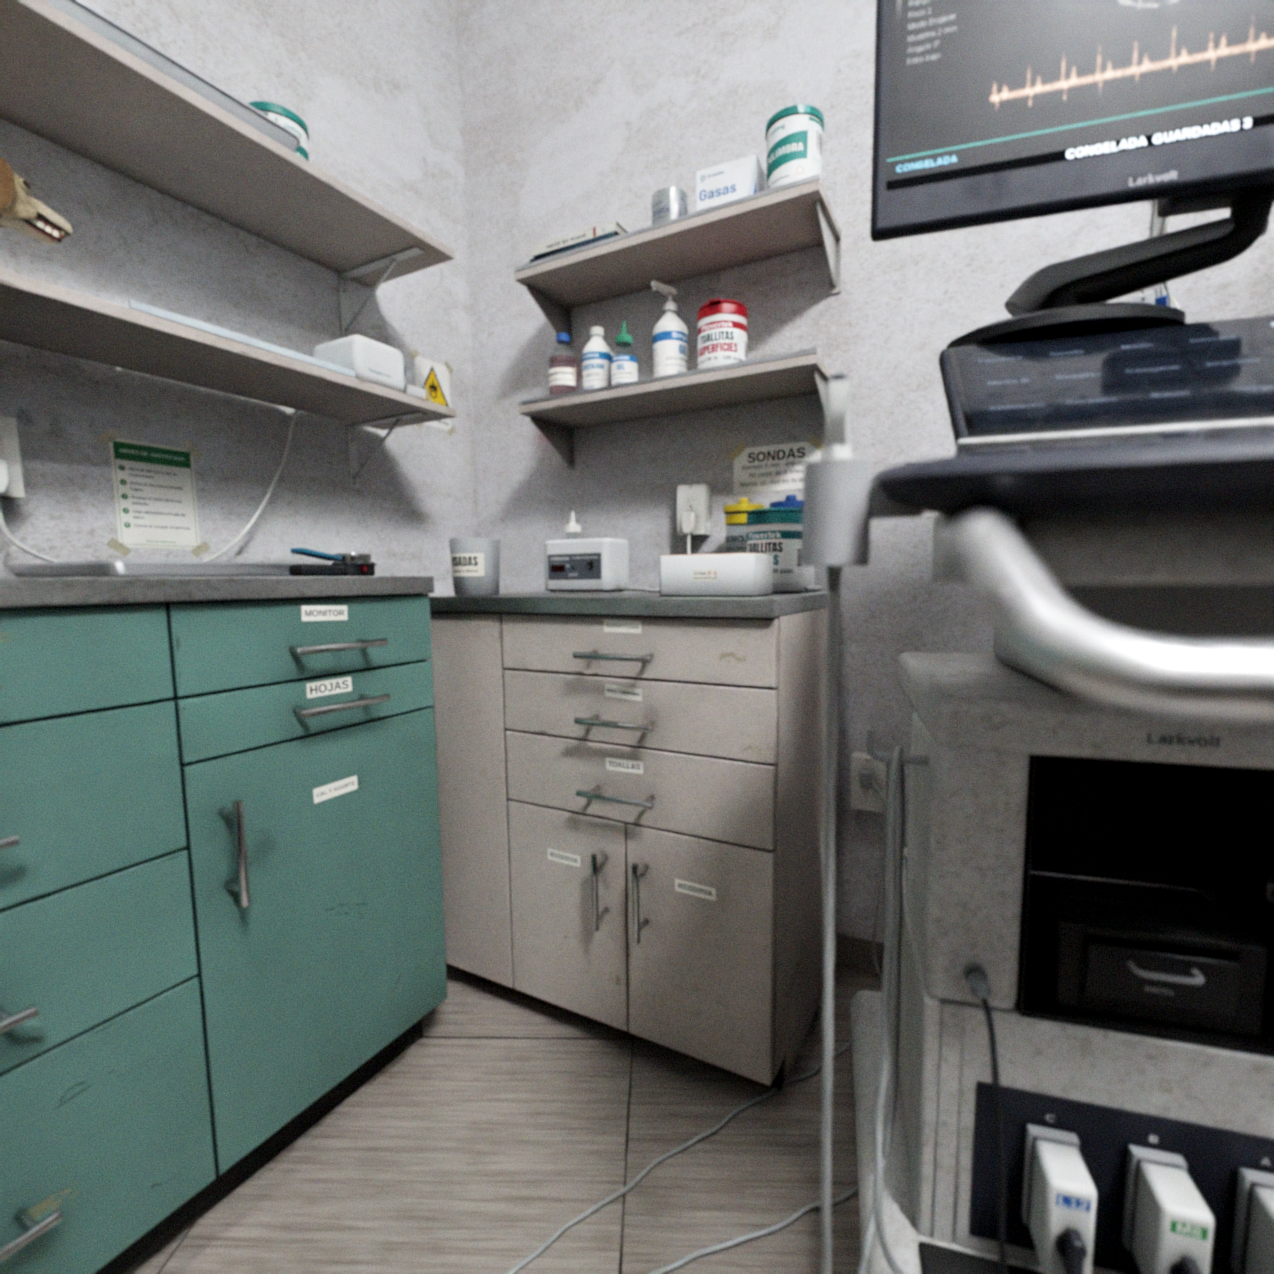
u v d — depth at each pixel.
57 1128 0.697
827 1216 0.531
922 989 0.671
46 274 1.000
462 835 1.325
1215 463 0.299
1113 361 0.670
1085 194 0.652
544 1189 0.935
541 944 1.250
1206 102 0.616
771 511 1.157
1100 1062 0.607
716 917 1.059
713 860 1.052
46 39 0.810
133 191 1.095
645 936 1.131
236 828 0.813
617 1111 1.070
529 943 1.264
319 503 1.420
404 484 1.623
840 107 1.294
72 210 1.024
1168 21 0.618
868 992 1.071
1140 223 1.089
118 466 1.091
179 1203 0.809
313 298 1.389
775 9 1.335
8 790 0.651
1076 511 0.350
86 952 0.714
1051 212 0.670
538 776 1.213
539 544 1.759
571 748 1.169
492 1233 0.873
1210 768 0.714
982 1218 0.650
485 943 1.323
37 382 0.995
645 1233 0.870
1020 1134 0.631
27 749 0.663
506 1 1.644
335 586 0.953
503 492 1.802
